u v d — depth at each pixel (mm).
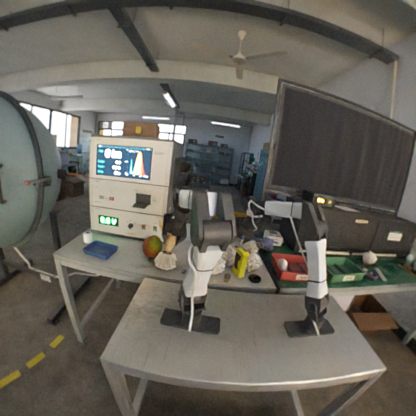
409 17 938
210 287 788
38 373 686
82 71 3102
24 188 741
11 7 1230
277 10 1264
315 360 428
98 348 977
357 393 398
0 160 605
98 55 2812
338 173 1333
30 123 742
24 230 848
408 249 1193
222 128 8943
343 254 1187
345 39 1362
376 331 1222
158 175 972
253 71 3140
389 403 642
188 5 1366
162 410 700
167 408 712
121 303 1432
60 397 617
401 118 1396
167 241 773
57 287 1395
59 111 5978
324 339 504
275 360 438
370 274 879
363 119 1208
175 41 2422
